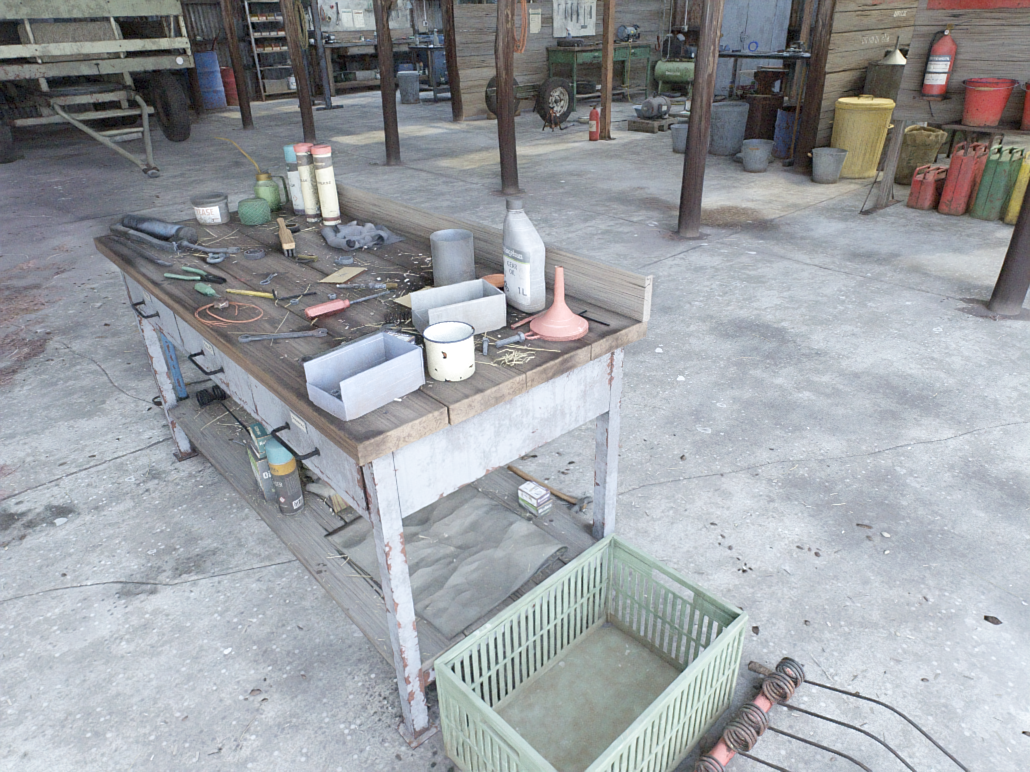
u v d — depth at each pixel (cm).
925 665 163.9
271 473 181.4
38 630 180.2
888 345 314.7
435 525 181.2
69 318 368.4
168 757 148.4
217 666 168.8
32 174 717.6
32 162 778.7
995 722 150.6
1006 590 183.3
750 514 213.2
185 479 237.4
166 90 829.4
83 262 452.8
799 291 375.6
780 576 190.4
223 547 206.6
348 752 148.3
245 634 177.3
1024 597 181.5
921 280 385.4
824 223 487.8
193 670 168.0
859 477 228.7
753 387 283.7
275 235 209.7
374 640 149.2
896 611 178.5
